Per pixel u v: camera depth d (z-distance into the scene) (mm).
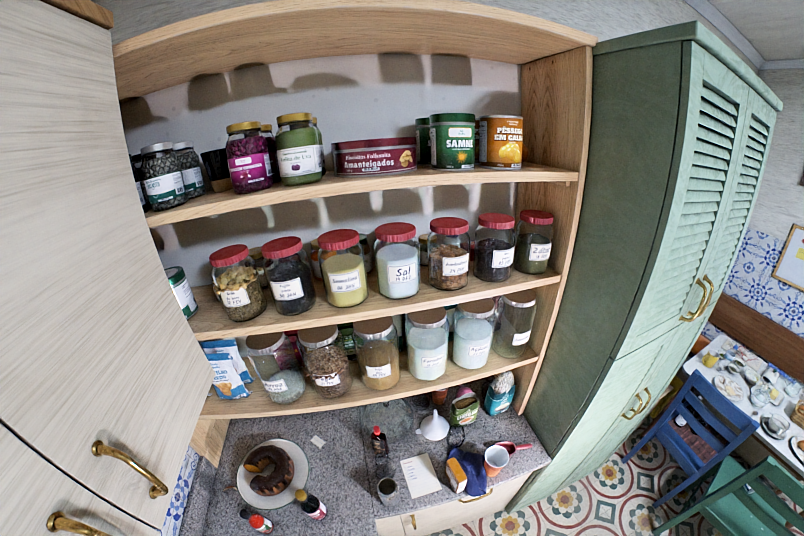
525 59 595
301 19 342
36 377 134
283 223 709
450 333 900
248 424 941
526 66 634
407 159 523
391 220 778
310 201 703
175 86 485
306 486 730
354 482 754
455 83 649
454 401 926
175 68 390
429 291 647
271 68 536
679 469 1082
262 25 332
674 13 631
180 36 280
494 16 368
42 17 115
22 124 127
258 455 702
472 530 1115
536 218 626
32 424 115
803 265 819
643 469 1184
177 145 464
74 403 171
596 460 1058
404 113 659
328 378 669
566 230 636
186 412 381
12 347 116
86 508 133
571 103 523
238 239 695
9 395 102
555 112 583
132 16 369
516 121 505
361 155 488
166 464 284
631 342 517
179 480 553
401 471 791
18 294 130
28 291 142
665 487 1021
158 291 381
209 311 591
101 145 249
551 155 638
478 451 839
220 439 829
